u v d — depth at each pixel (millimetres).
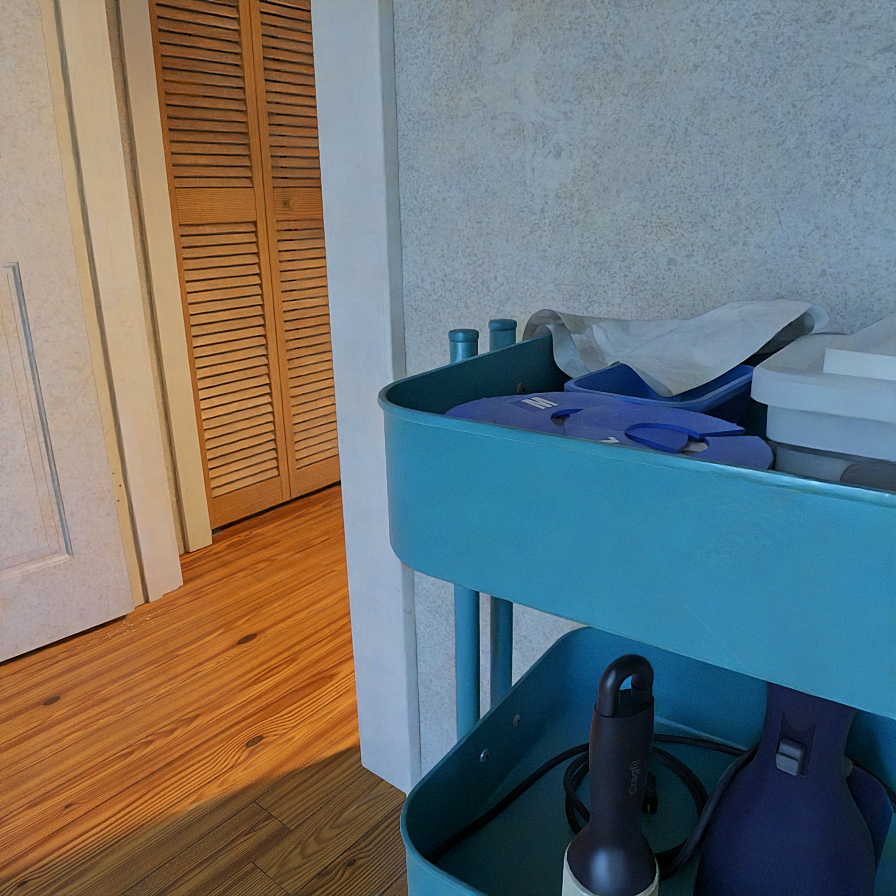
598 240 703
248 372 2036
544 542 312
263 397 2094
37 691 1371
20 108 1261
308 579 1787
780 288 608
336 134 863
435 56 767
